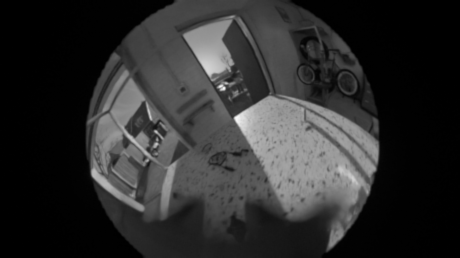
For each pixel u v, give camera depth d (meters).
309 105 0.537
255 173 0.424
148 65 0.488
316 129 0.393
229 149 0.629
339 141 0.264
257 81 1.542
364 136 0.140
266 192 0.335
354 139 0.195
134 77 0.418
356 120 0.576
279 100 0.769
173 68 0.647
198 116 1.019
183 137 0.985
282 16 0.471
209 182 0.506
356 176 0.116
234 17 0.343
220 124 1.179
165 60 0.558
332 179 0.204
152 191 1.944
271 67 1.082
